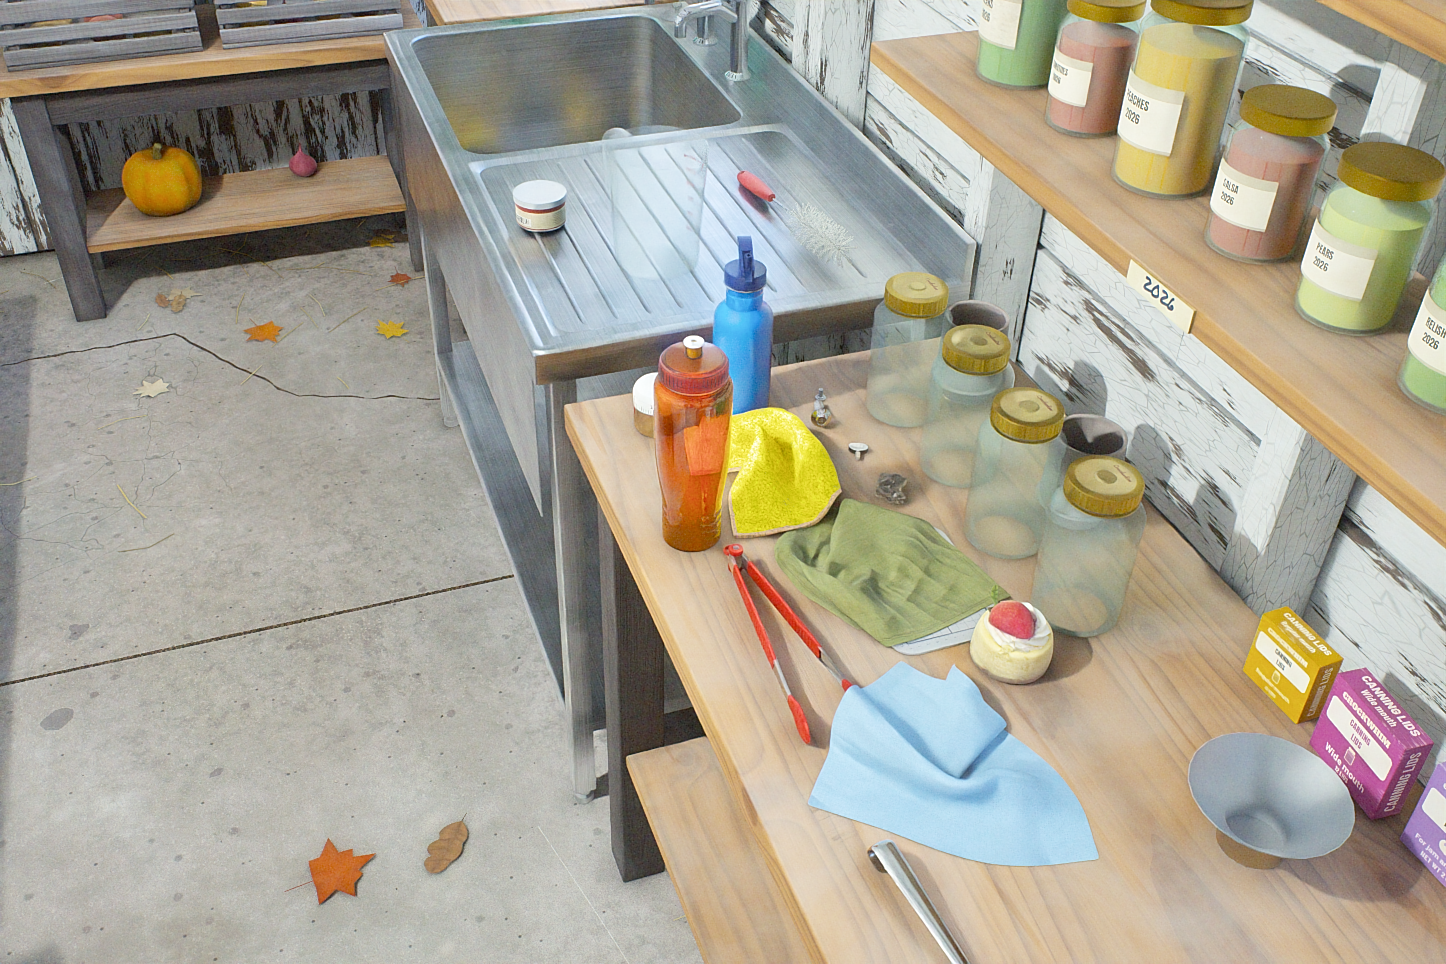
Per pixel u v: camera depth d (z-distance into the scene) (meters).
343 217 3.563
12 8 3.030
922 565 1.477
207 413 3.176
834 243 1.885
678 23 2.377
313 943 2.087
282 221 3.514
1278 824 1.214
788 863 1.183
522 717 2.457
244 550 2.800
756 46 2.468
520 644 2.602
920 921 1.140
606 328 1.792
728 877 1.838
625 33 2.750
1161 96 1.210
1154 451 1.752
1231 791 1.215
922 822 1.219
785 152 2.247
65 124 3.457
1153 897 1.163
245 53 3.222
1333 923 1.146
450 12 2.717
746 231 2.027
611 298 1.866
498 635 2.620
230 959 2.063
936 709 1.312
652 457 1.639
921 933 1.131
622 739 1.980
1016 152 1.340
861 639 1.401
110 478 2.978
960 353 1.510
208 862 2.200
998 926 1.137
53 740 2.393
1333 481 1.408
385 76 3.387
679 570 1.480
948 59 1.532
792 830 1.210
